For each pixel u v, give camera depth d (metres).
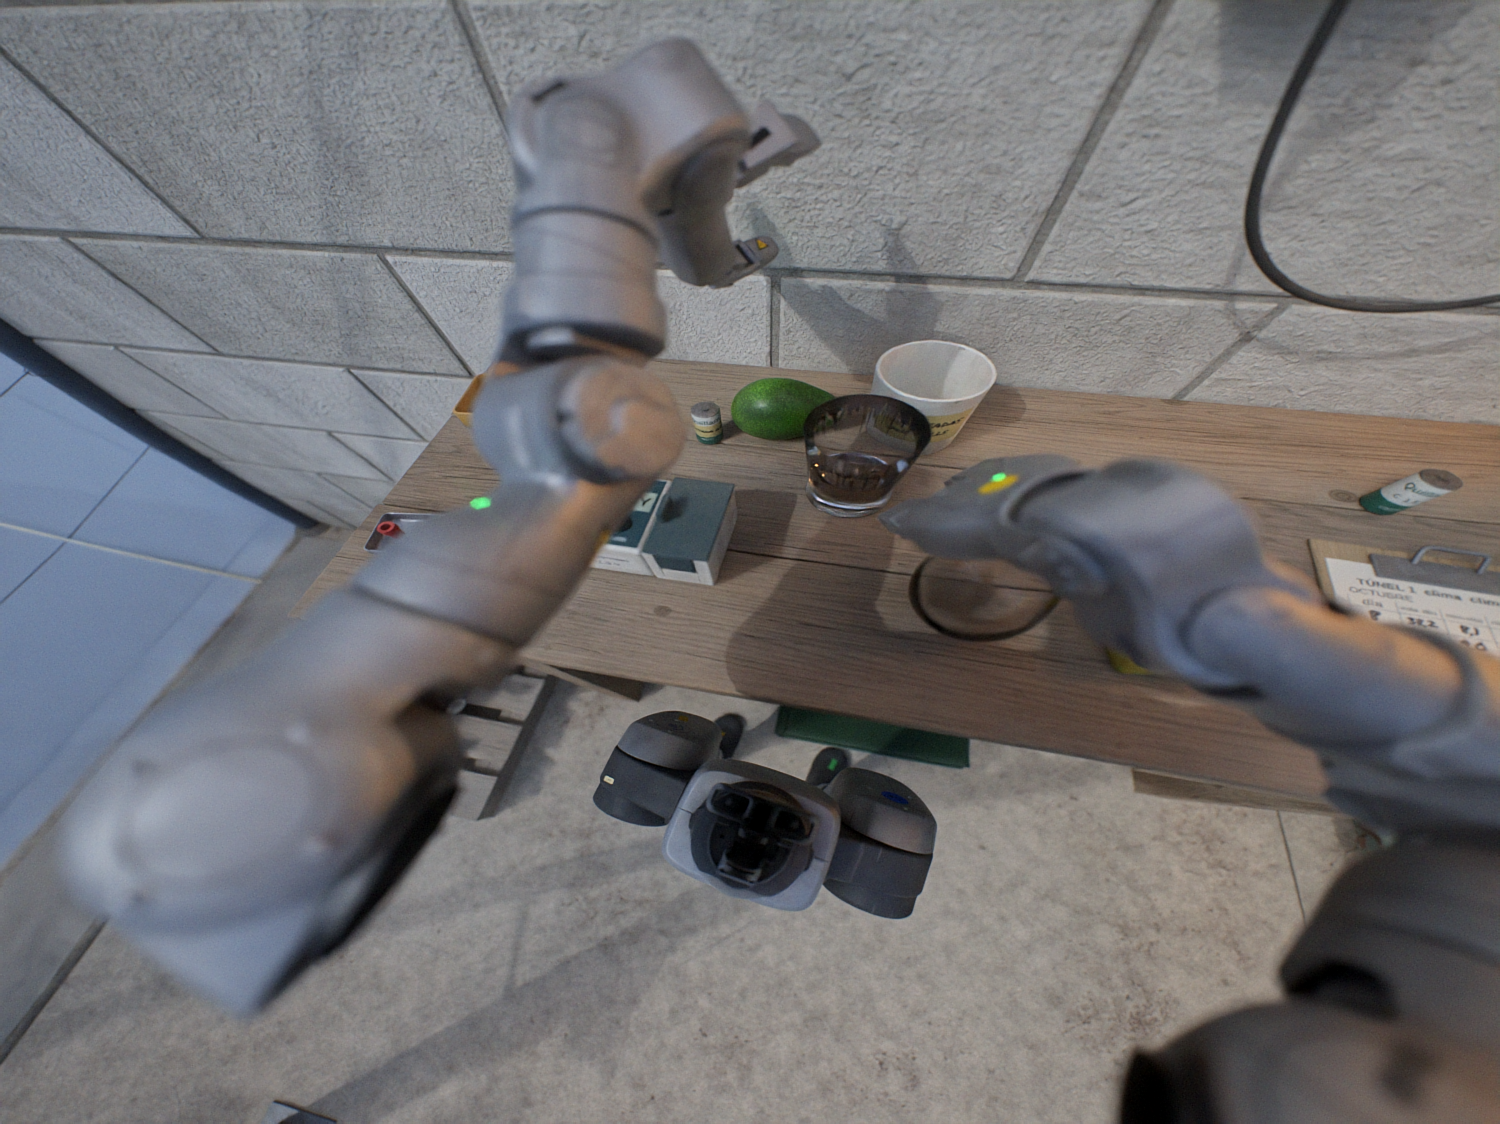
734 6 0.304
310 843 0.125
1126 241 0.387
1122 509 0.163
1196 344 0.457
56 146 0.476
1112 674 0.369
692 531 0.378
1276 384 0.482
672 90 0.200
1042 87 0.313
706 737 0.562
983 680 0.371
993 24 0.291
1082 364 0.500
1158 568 0.159
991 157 0.352
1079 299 0.437
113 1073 0.904
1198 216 0.363
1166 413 0.503
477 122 0.391
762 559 0.436
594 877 1.027
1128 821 1.032
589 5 0.315
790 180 0.389
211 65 0.386
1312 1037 0.112
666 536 0.377
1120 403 0.513
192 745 0.129
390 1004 0.936
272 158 0.449
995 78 0.313
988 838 1.028
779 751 1.138
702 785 0.443
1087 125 0.327
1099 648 0.379
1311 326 0.424
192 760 0.127
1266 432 0.483
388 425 0.876
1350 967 0.144
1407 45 0.271
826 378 0.556
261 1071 0.895
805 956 0.943
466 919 1.000
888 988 0.913
